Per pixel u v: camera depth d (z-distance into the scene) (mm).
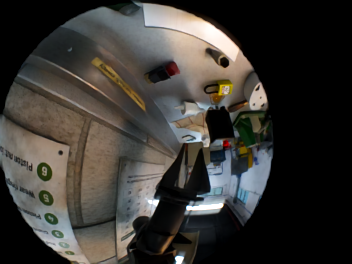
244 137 159
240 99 105
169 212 92
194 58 89
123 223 141
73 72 59
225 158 3793
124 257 85
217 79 107
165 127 311
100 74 92
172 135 406
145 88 204
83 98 118
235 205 1342
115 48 96
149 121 200
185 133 449
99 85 92
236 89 89
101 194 126
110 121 167
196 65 103
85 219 85
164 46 86
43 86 53
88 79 78
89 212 96
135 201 190
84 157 115
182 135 483
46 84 57
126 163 183
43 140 61
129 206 169
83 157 114
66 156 87
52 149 72
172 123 363
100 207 116
